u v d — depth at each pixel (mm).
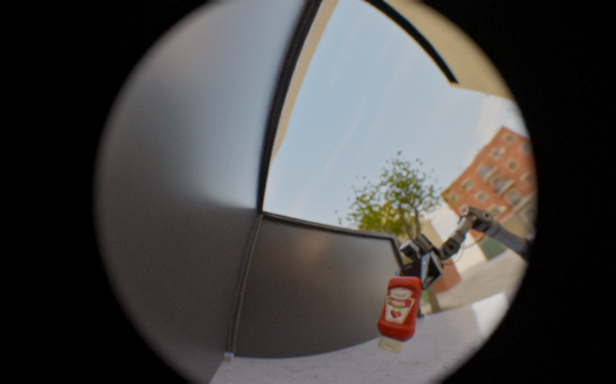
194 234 117
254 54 108
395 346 134
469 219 314
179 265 89
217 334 181
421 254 329
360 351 311
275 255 571
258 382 136
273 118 344
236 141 178
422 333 302
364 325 457
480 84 640
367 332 433
